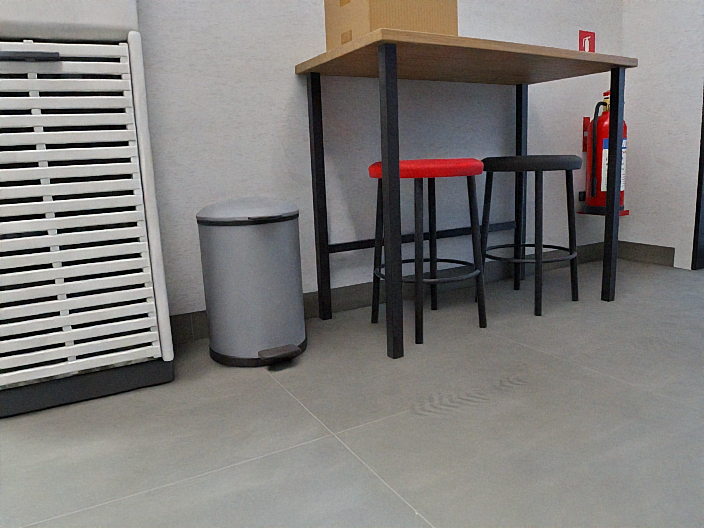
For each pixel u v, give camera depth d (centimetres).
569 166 146.8
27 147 95.4
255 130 143.8
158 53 128.6
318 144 147.7
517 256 179.1
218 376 118.6
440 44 114.6
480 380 110.9
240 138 142.1
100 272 102.5
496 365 118.4
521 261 152.2
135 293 106.4
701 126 190.4
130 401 107.1
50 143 94.9
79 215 99.7
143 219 105.0
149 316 108.6
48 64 92.5
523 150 187.0
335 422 95.7
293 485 77.2
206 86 135.6
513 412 96.3
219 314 122.8
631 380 106.9
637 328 137.9
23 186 93.7
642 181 214.5
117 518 70.5
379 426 93.6
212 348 128.1
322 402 103.9
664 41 197.9
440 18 129.5
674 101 198.1
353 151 159.7
